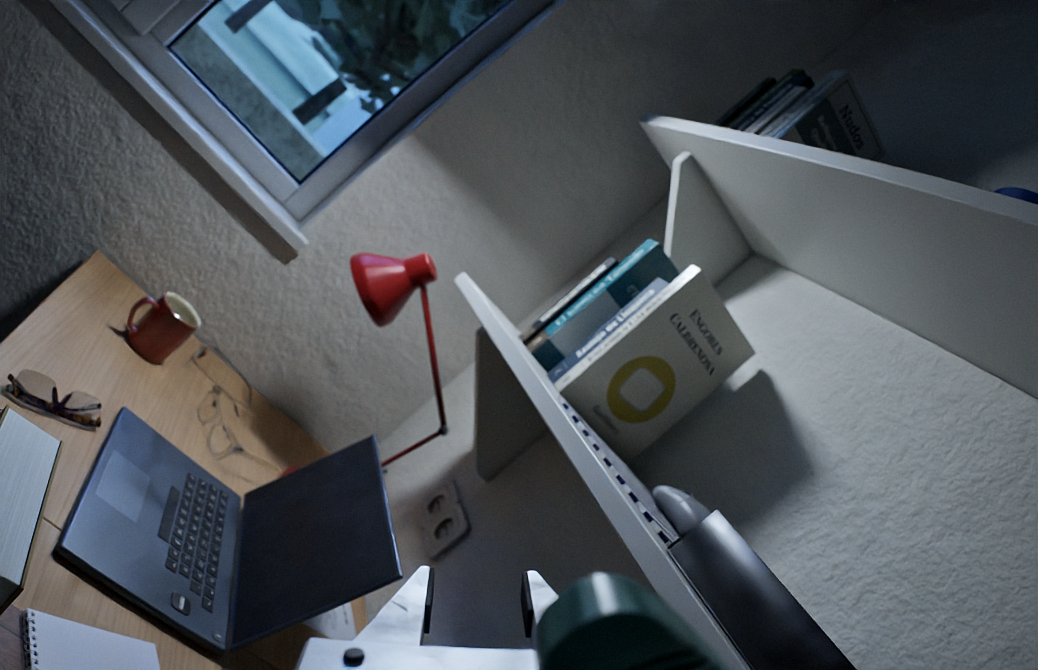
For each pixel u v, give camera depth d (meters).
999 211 0.492
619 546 0.876
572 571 0.897
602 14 1.278
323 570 0.790
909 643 0.558
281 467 1.224
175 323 1.064
